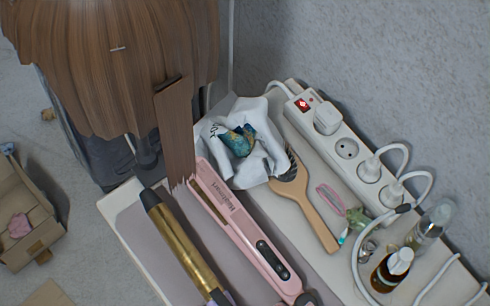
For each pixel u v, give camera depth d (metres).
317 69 1.088
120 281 1.647
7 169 1.672
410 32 0.809
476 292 0.896
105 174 1.606
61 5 0.533
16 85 1.927
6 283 1.632
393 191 0.892
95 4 0.532
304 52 1.093
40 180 1.777
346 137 0.971
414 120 0.919
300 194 0.952
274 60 1.213
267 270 0.858
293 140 1.010
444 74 0.797
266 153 0.937
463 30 0.717
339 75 1.035
